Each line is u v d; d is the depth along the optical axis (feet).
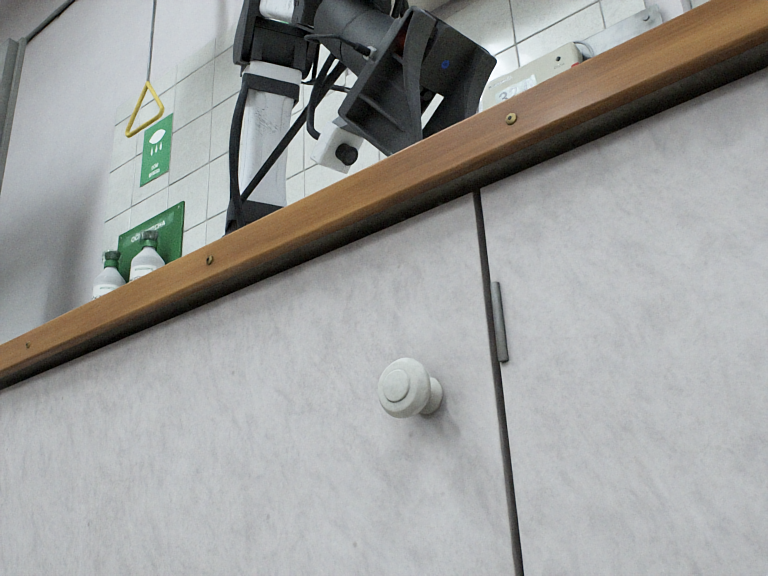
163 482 1.983
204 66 6.526
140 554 1.957
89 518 2.141
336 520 1.592
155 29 7.352
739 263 1.231
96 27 8.234
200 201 5.970
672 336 1.264
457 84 2.128
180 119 6.519
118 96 7.432
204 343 2.044
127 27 7.753
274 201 3.047
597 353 1.338
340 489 1.609
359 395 1.652
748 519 1.116
